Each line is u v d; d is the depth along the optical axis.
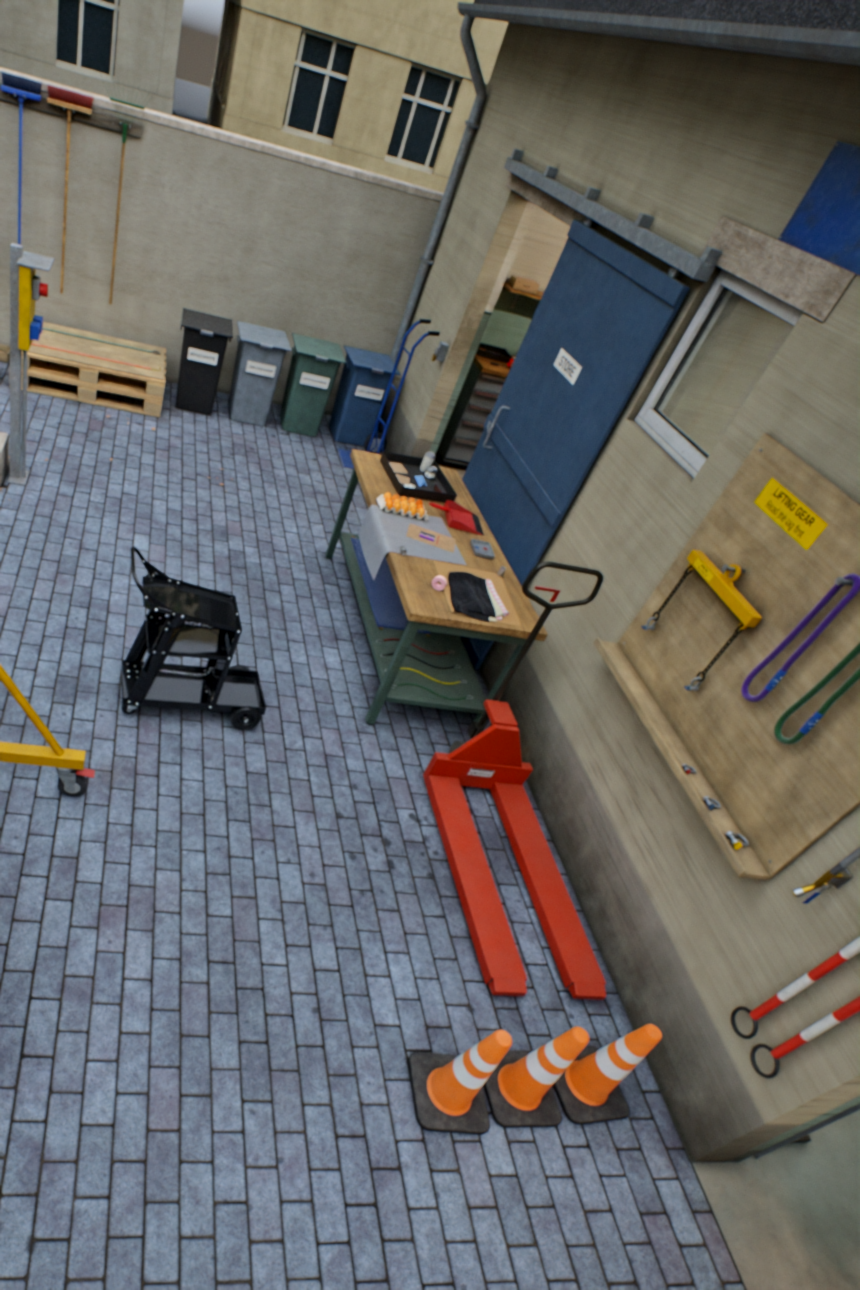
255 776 3.633
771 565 2.681
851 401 2.473
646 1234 2.537
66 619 4.152
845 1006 2.226
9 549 4.494
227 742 3.753
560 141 4.481
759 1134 2.562
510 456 4.525
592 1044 3.005
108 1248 2.173
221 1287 2.167
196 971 2.844
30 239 6.100
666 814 3.062
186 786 3.487
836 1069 2.277
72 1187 2.258
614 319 3.696
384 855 3.463
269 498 5.726
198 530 5.154
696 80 3.378
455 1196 2.484
